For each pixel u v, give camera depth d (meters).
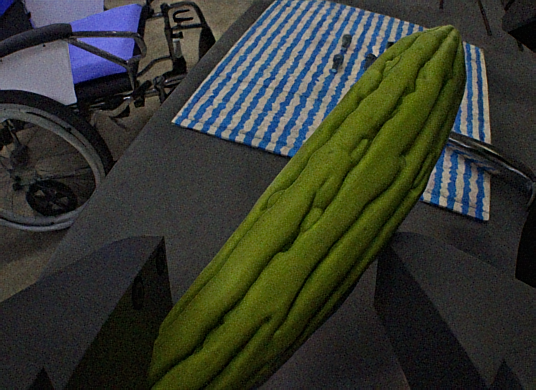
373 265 0.233
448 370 0.061
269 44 0.366
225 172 0.274
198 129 0.295
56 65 0.761
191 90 0.327
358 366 0.196
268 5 0.422
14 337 0.058
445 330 0.065
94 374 0.060
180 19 1.176
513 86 0.352
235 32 0.384
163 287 0.111
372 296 0.221
